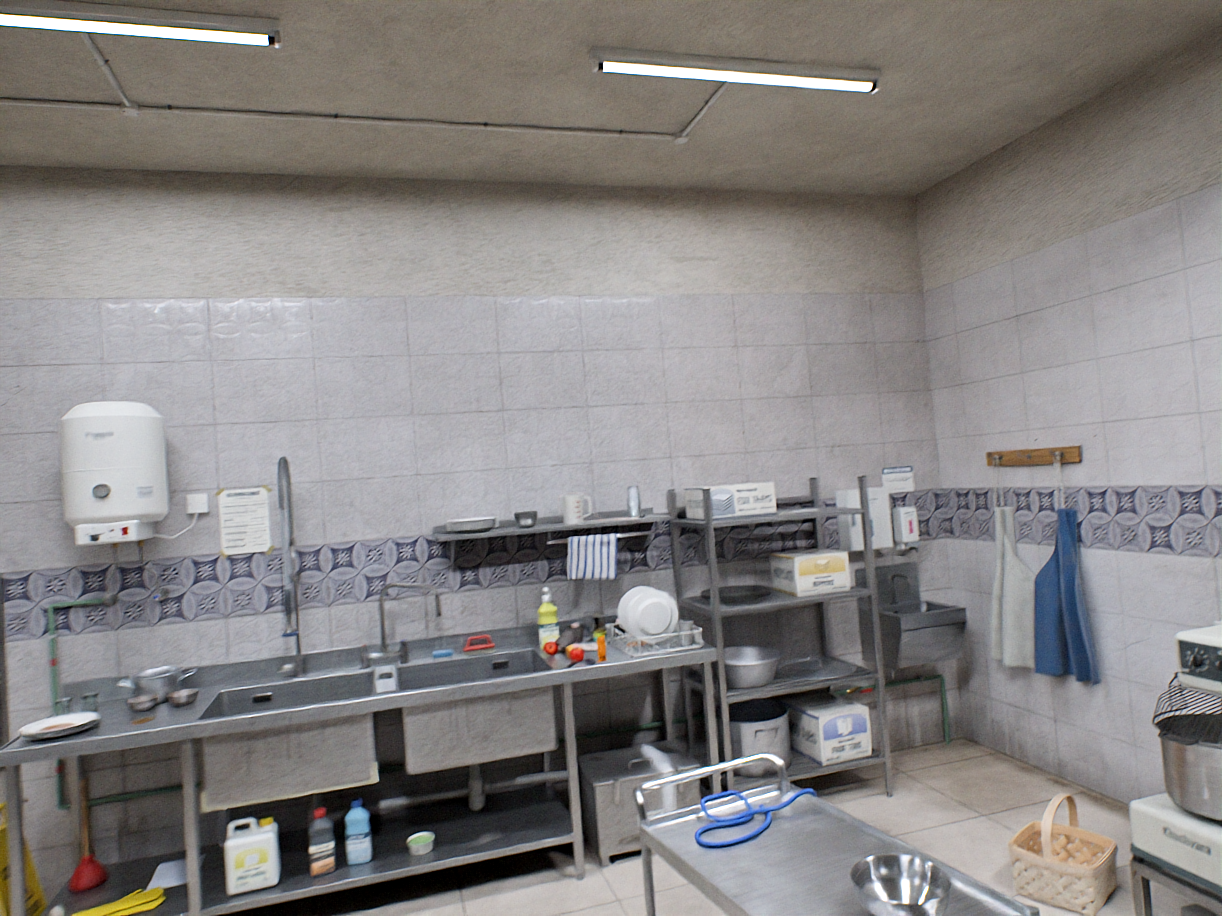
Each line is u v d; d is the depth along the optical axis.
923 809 3.825
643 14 2.730
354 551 3.831
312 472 3.797
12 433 3.462
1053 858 3.192
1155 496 3.473
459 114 3.357
